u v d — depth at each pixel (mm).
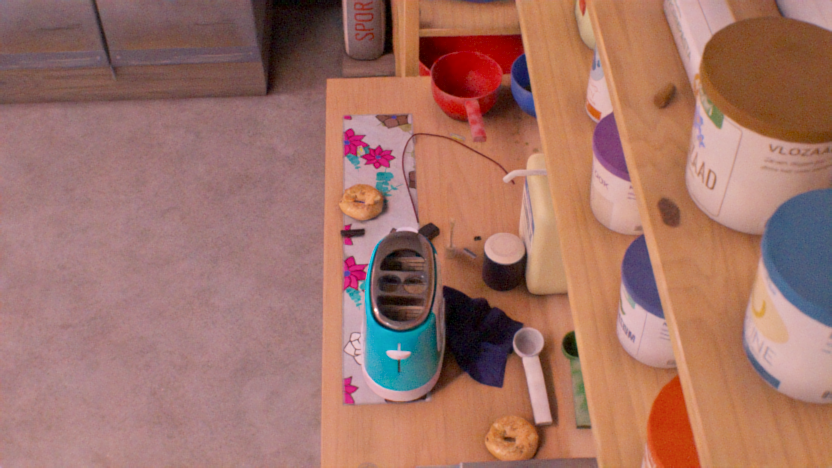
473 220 2208
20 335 3094
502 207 2232
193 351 3061
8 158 3588
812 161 957
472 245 2162
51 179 3522
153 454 2835
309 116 3731
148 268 3267
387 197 2249
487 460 1833
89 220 3399
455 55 2429
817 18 1191
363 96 2465
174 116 3730
